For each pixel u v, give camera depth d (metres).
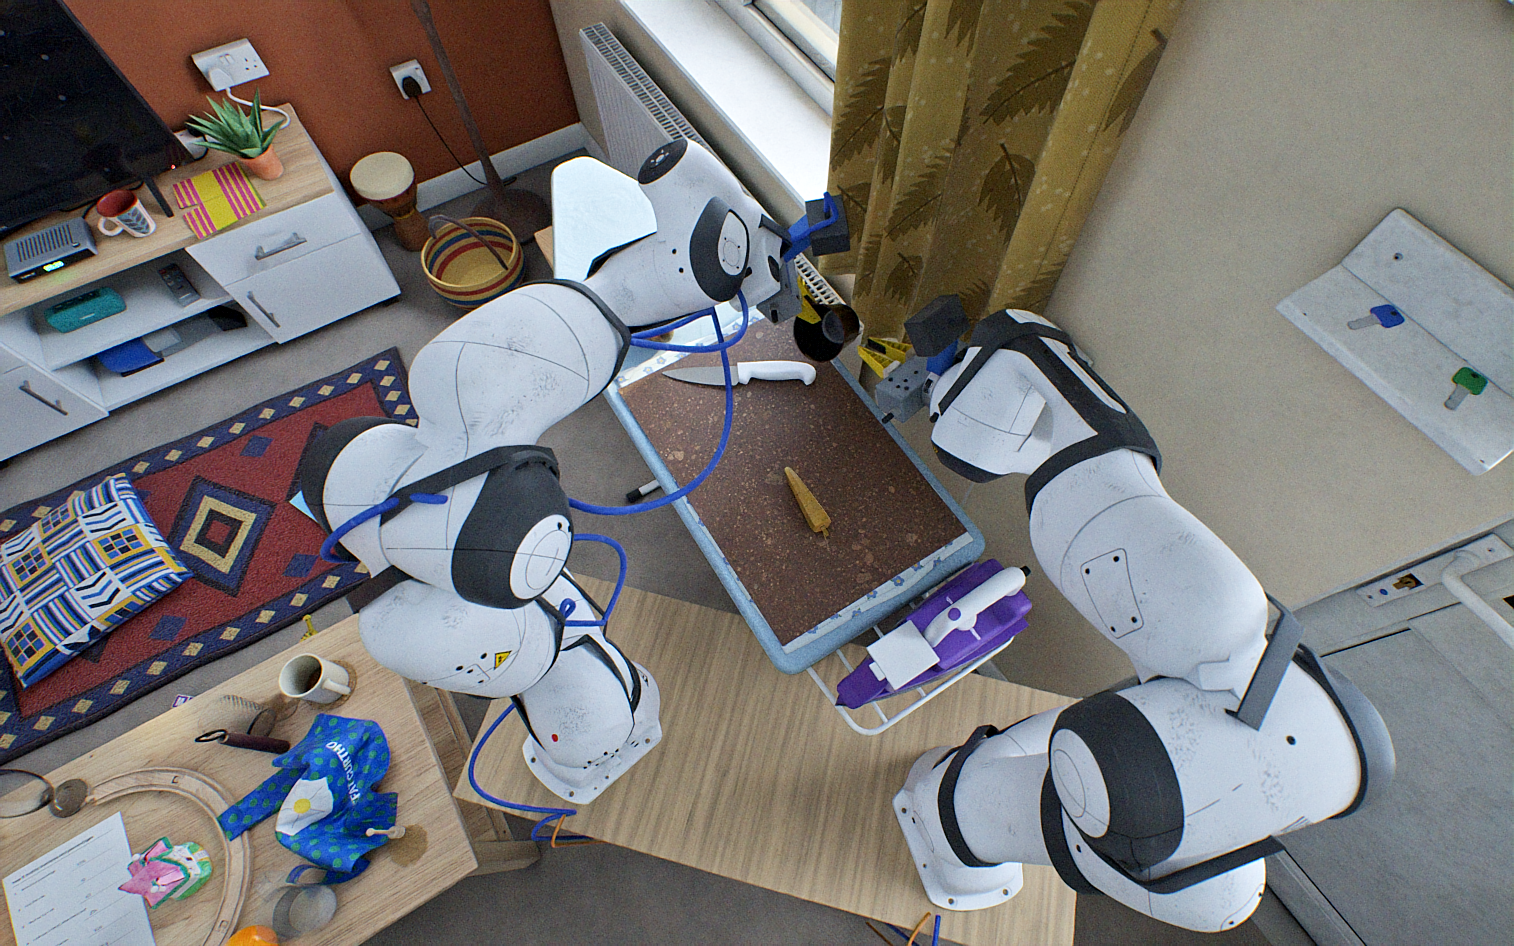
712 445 1.158
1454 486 0.651
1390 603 1.029
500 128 2.521
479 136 2.251
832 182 1.114
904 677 0.937
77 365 2.096
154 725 1.375
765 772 1.090
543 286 0.588
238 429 2.162
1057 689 1.558
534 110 2.537
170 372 2.170
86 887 1.250
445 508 0.503
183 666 1.846
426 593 0.556
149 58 1.858
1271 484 0.821
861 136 1.044
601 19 1.954
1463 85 0.513
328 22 2.008
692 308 0.794
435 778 1.340
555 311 0.568
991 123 0.826
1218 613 0.450
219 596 1.935
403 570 0.534
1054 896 1.020
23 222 1.794
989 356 0.709
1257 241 0.698
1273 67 0.612
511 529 0.500
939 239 0.960
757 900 1.638
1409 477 0.682
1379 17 0.535
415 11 1.894
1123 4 0.593
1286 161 0.640
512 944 1.593
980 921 1.005
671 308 0.796
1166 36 0.624
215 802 1.305
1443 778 1.118
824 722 1.124
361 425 0.550
